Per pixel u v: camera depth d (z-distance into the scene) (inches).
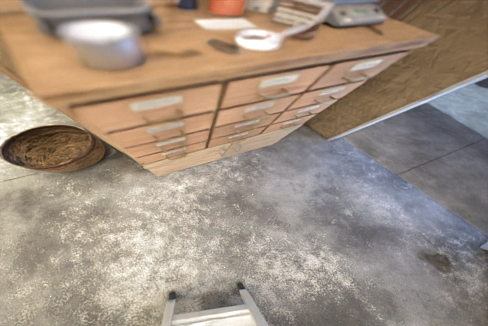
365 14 15.41
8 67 16.99
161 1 15.36
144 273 33.46
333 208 43.04
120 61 9.50
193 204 41.26
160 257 35.05
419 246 39.53
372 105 39.30
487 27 23.21
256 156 49.90
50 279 32.04
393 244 39.40
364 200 44.76
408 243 39.73
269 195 43.76
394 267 36.90
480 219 44.07
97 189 41.66
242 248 36.91
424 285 35.49
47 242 35.14
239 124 22.85
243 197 43.02
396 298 33.99
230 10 14.95
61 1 11.50
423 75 30.39
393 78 33.69
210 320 24.61
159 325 29.71
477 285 36.12
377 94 37.29
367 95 38.84
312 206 42.96
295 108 24.51
